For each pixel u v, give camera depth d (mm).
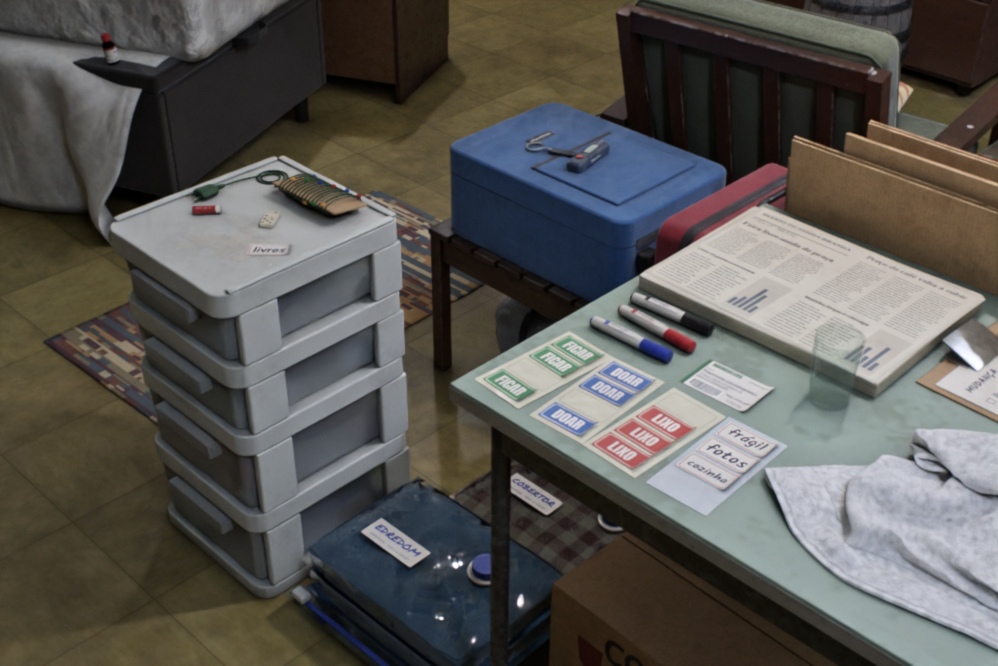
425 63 4405
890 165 1841
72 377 2957
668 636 1887
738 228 1914
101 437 2771
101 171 3391
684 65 2753
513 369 1644
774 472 1452
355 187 3763
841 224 1940
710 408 1575
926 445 1472
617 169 2557
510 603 2139
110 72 3292
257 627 2311
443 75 4482
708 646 1871
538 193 2510
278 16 3752
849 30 2480
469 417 2834
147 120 3328
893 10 3957
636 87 2841
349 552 2241
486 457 2717
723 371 1641
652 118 2962
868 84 2423
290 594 2379
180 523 2503
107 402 2877
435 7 4389
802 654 1859
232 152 3668
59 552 2472
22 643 2278
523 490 2523
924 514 1392
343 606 2244
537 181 2526
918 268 1861
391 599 2148
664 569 2004
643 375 1634
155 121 3320
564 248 2520
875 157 1853
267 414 2157
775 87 2597
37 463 2697
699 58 2708
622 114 2945
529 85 4409
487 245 2694
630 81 2833
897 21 3989
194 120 3452
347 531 2285
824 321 1701
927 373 1635
